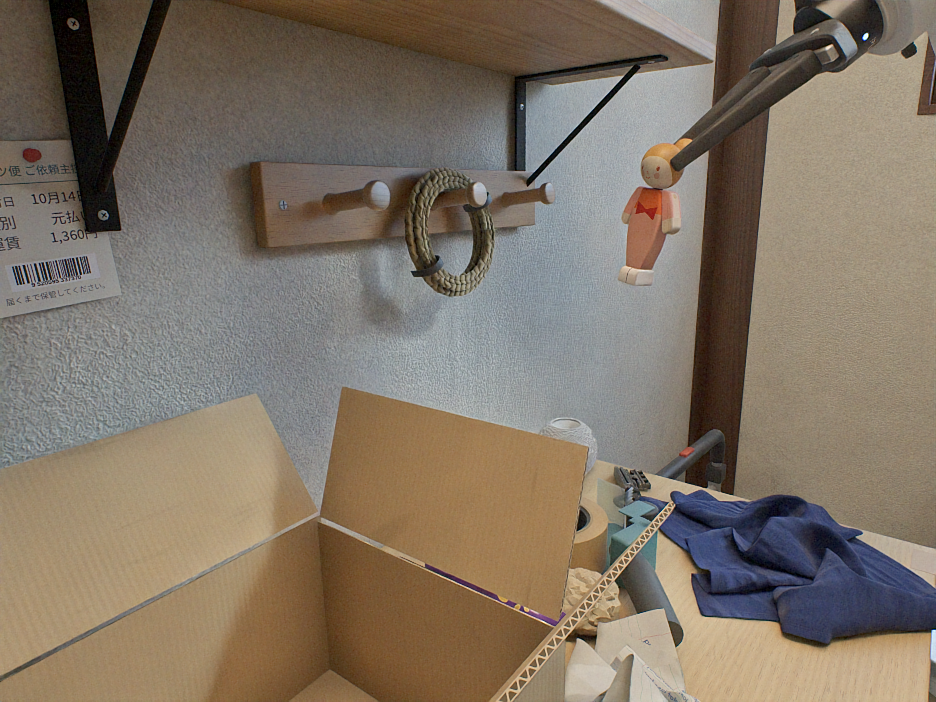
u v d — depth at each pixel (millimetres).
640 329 1232
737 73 1430
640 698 390
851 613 538
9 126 380
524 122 799
